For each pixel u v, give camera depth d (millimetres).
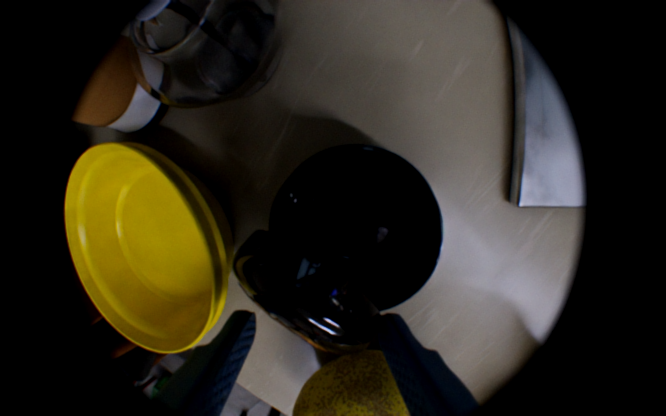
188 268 167
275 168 149
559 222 122
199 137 155
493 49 113
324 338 86
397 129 131
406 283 110
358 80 130
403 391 77
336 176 139
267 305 91
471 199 130
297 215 138
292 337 172
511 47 110
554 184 110
